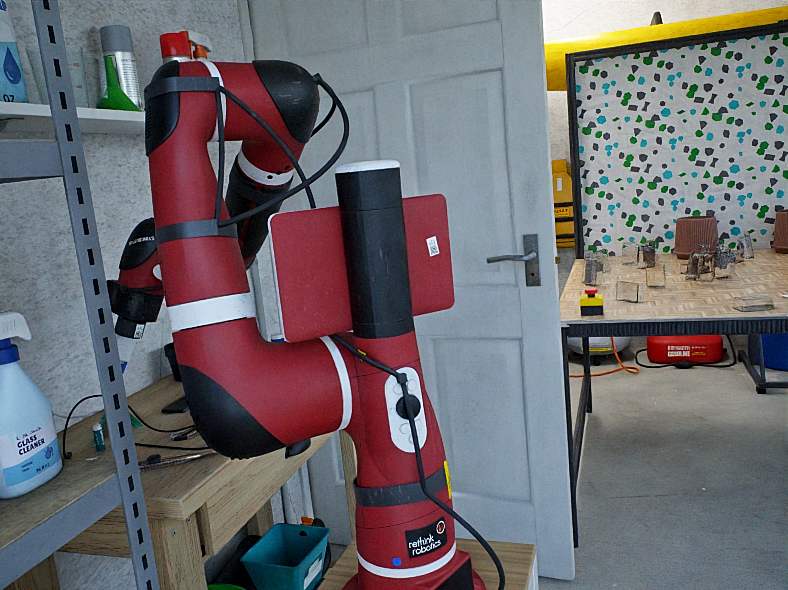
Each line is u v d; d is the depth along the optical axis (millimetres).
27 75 1343
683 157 3142
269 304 2236
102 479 877
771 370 3818
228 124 896
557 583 2121
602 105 3203
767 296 2200
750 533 2283
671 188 3183
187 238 839
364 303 858
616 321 2088
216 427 844
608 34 3562
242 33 2132
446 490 922
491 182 1971
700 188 3146
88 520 843
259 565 1616
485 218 1999
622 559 2210
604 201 3284
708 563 2145
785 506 2425
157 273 1198
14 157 761
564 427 2031
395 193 845
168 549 1078
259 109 909
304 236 847
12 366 852
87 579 1438
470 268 2049
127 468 909
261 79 907
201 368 840
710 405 3407
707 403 3436
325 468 2412
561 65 3708
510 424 2096
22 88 1188
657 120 3145
